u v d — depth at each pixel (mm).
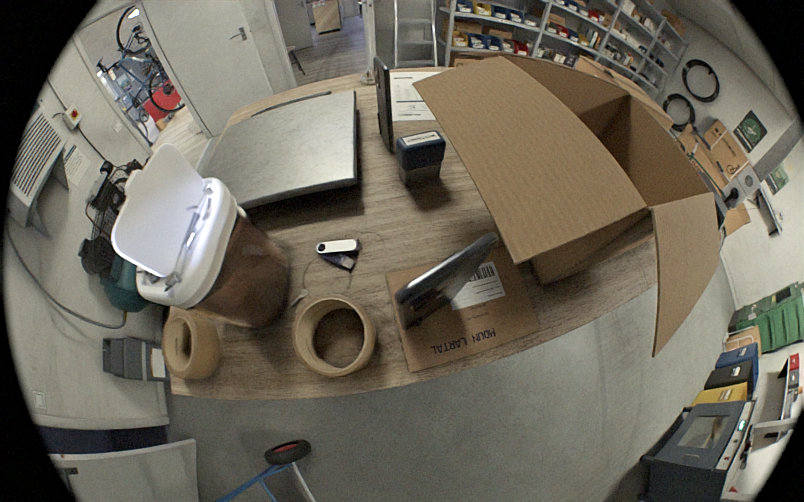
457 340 266
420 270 298
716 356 924
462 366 257
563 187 146
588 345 1088
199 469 661
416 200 344
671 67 1165
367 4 863
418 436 920
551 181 150
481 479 819
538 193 151
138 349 624
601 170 138
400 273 296
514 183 159
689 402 814
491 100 190
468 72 214
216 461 724
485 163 172
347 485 791
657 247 116
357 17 4423
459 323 274
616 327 1124
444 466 856
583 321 278
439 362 256
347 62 2407
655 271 313
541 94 174
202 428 798
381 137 402
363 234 320
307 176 303
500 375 1040
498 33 1568
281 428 887
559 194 146
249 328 262
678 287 125
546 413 951
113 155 515
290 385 239
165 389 840
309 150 326
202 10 514
